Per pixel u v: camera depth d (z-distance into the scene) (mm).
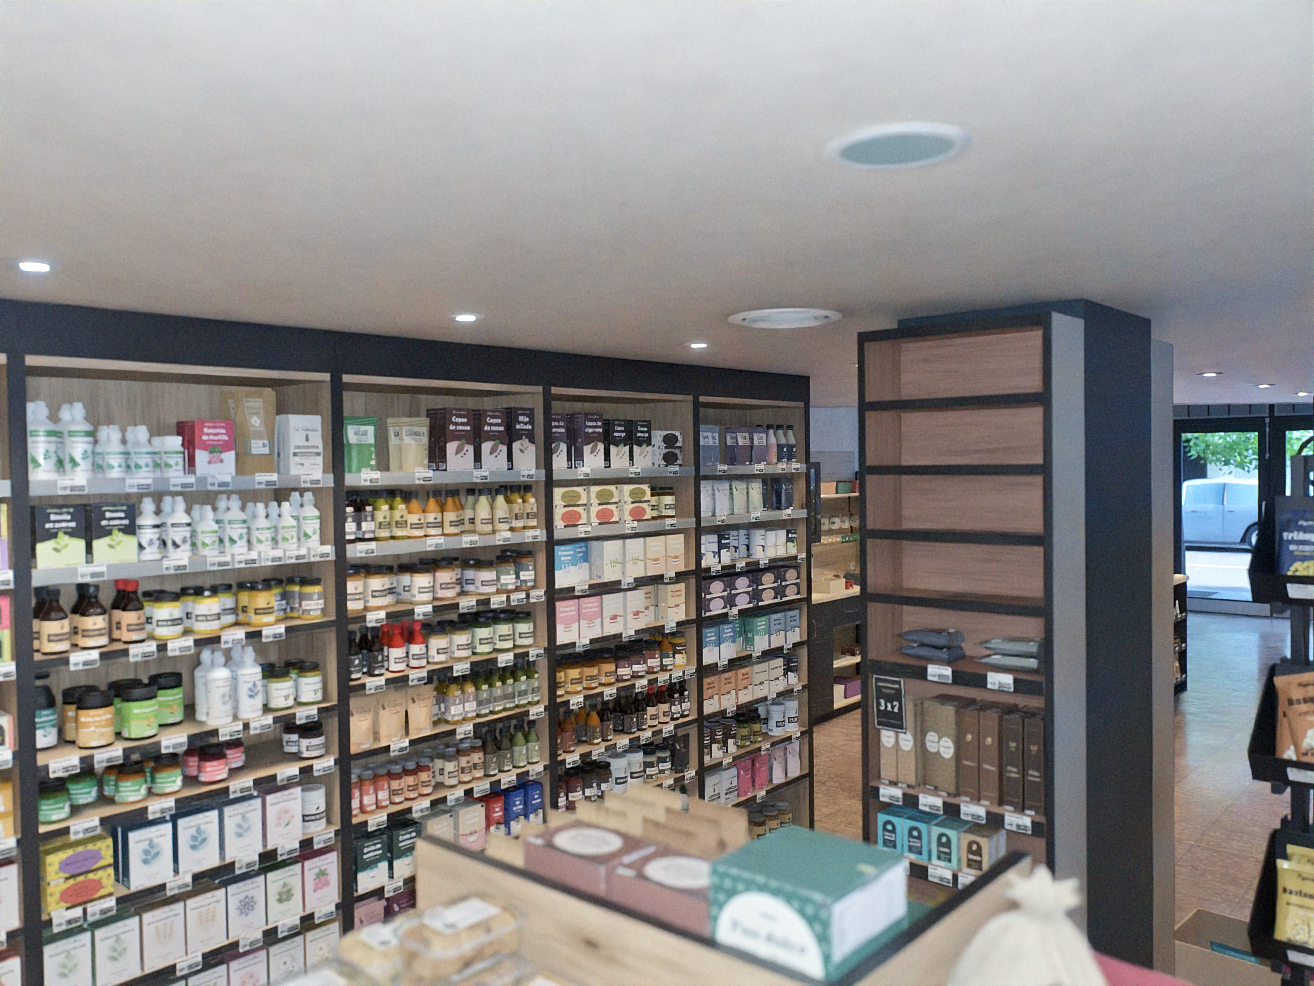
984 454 2769
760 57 1017
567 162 1363
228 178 1415
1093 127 1250
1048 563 2458
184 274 2109
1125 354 2846
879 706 2766
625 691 4108
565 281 2255
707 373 4294
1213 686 8287
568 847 1470
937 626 2871
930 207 1637
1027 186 1518
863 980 1159
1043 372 2453
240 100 1115
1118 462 2806
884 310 2767
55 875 2458
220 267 2041
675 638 4232
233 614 2883
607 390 3858
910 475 2912
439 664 3339
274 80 1059
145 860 2614
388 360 3130
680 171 1413
